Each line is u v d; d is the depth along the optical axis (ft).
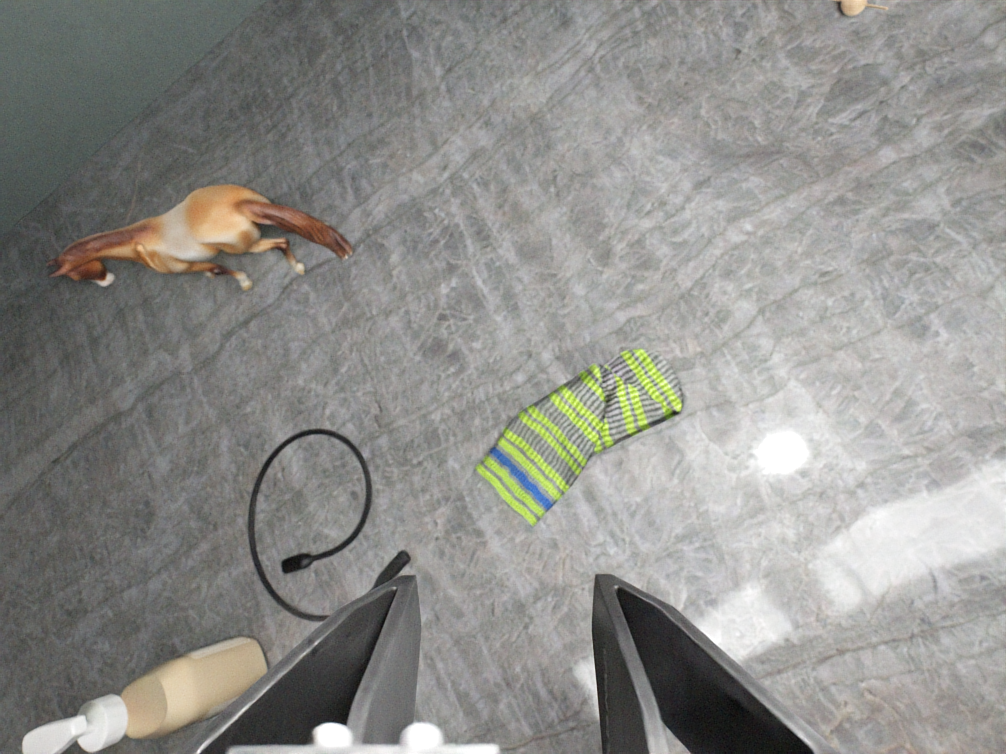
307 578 1.845
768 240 1.497
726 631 1.404
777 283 1.475
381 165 1.972
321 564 1.834
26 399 2.463
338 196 2.020
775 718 0.282
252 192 1.705
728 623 1.405
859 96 1.468
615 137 1.686
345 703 0.351
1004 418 1.271
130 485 2.177
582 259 1.669
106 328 2.348
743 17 1.603
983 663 1.225
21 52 2.305
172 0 2.374
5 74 2.347
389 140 1.975
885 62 1.458
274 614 1.870
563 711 1.512
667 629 0.333
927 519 1.295
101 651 2.111
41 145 2.651
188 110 2.359
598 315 1.629
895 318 1.372
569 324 1.655
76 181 2.553
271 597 1.883
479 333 1.752
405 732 0.182
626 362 1.568
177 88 2.402
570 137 1.737
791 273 1.466
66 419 2.356
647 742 0.238
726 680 0.304
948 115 1.392
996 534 1.248
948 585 1.265
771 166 1.520
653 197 1.621
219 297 2.152
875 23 1.479
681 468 1.494
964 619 1.247
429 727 0.182
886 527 1.320
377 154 1.985
